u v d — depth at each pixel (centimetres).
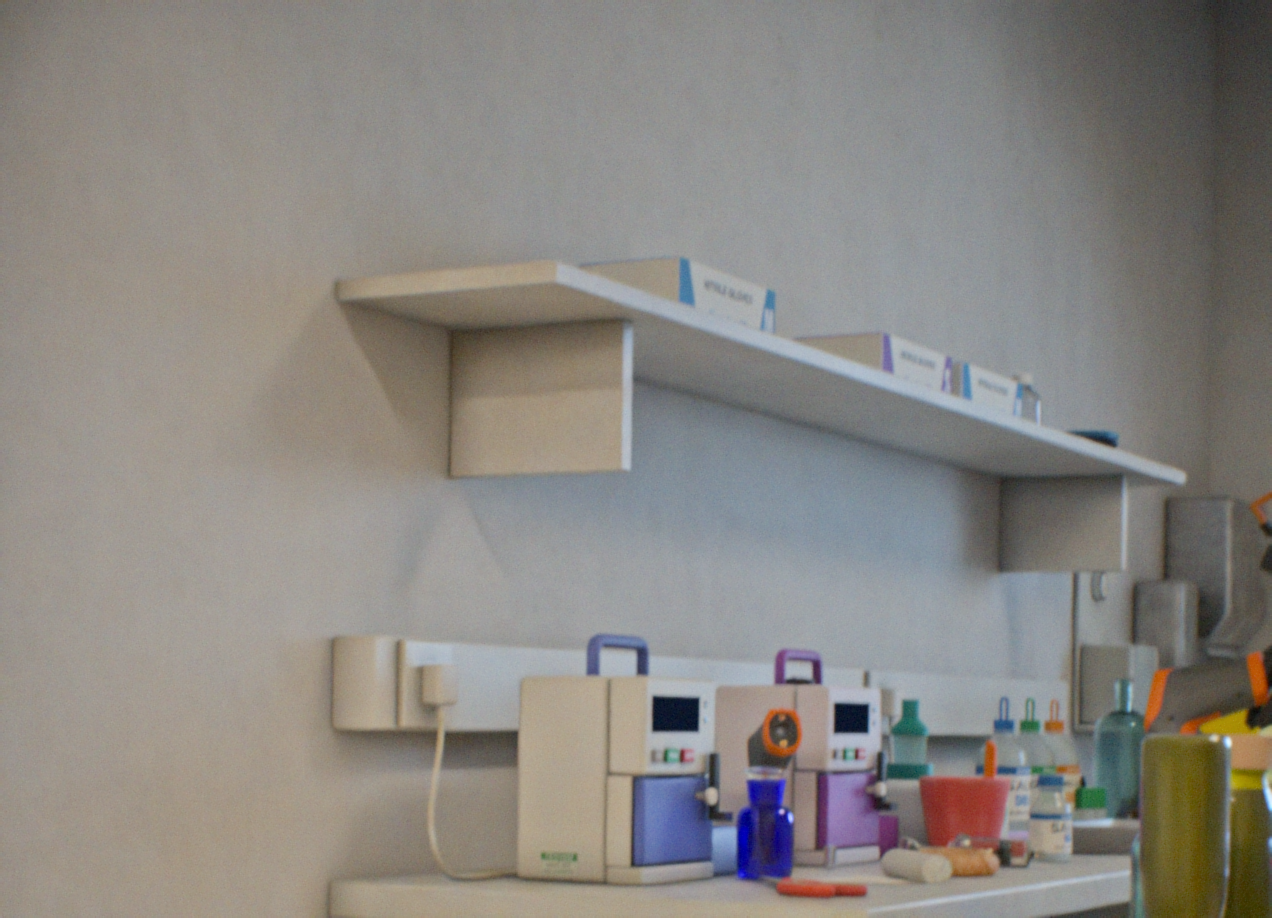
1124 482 383.1
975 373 332.2
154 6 211.4
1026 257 402.0
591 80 277.1
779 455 321.2
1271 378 491.4
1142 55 455.0
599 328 244.0
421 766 248.8
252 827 224.7
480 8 256.7
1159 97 464.5
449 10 251.6
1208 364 495.6
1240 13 495.0
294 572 229.8
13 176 196.6
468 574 256.0
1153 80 461.1
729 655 309.1
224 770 221.0
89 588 205.1
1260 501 230.4
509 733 263.5
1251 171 493.7
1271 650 238.5
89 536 205.0
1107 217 438.3
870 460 347.2
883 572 351.7
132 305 209.4
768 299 275.9
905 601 359.0
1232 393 495.2
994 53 388.0
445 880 238.2
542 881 238.8
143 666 211.2
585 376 244.7
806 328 328.0
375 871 241.9
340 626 236.3
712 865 245.4
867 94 344.7
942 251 369.9
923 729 306.3
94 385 205.3
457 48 253.0
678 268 257.1
